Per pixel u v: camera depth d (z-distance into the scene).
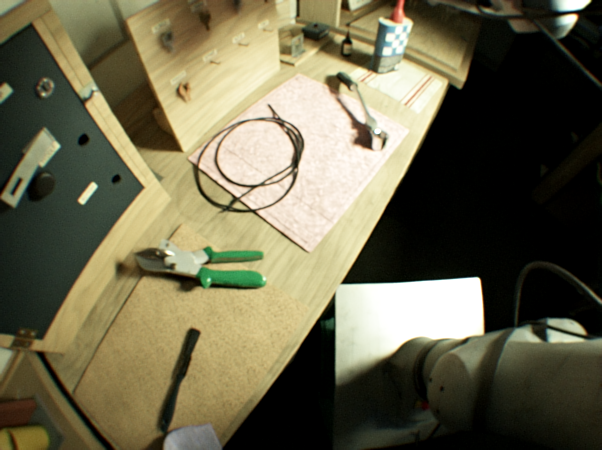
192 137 0.525
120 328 0.371
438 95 0.634
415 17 0.865
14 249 0.201
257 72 0.581
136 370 0.343
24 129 0.165
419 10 0.921
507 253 1.390
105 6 0.300
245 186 0.483
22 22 0.108
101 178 0.308
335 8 0.718
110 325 0.375
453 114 1.889
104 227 0.353
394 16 0.498
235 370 0.358
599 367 0.100
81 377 0.324
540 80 2.264
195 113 0.492
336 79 0.638
